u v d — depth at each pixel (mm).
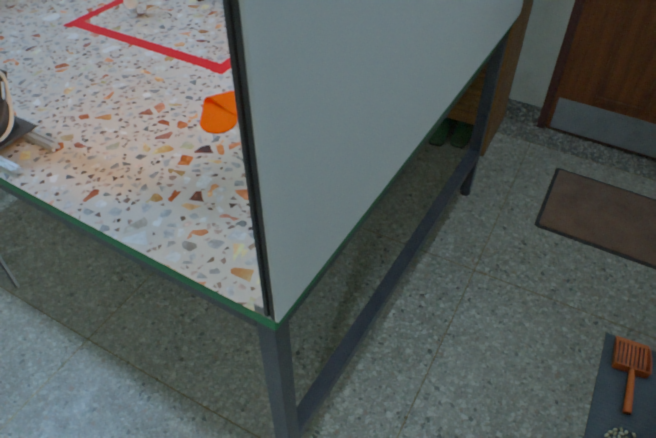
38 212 2007
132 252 913
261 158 577
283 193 653
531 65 2242
